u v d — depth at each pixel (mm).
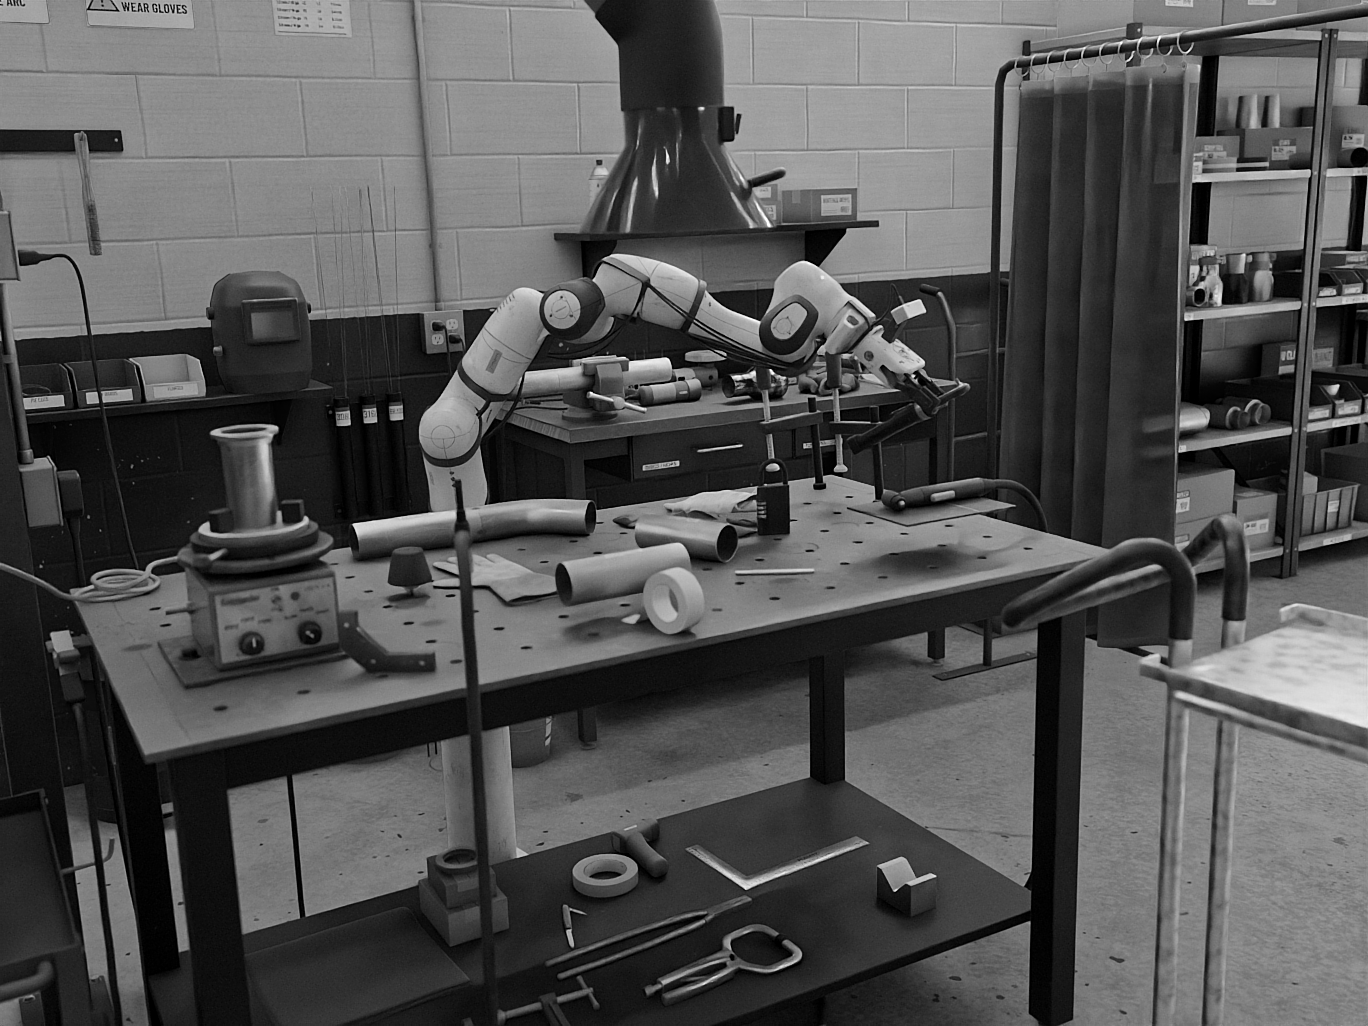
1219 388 5504
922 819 3254
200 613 1810
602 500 4232
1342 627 1720
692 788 3464
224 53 3476
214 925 1629
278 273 3436
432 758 3708
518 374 2563
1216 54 5068
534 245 3972
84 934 2869
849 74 4390
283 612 1779
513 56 3841
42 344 3393
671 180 1948
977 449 4941
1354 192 5665
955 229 4712
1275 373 5517
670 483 4340
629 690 1862
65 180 3354
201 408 3602
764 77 4242
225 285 3377
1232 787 1754
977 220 4751
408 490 3880
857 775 3510
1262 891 2885
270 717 1617
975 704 3968
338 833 3283
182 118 3456
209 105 3481
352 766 3673
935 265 4698
